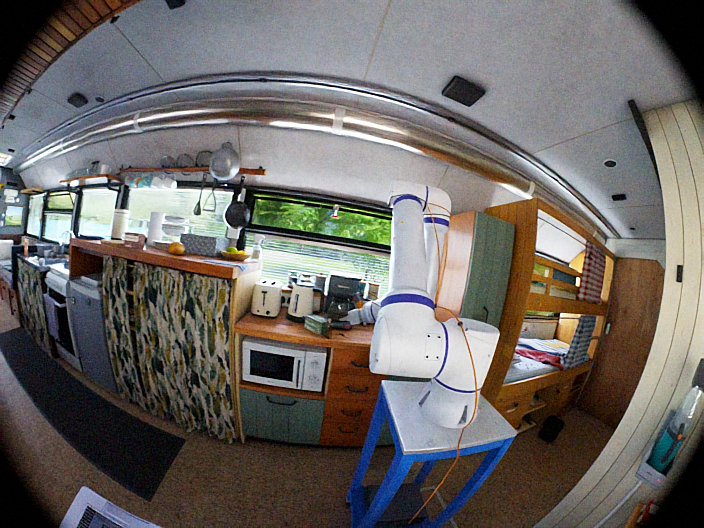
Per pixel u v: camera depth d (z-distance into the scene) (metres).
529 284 1.055
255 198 1.552
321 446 1.217
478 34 0.344
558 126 0.568
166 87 0.636
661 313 0.190
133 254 0.874
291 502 0.726
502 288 1.205
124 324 0.882
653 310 0.698
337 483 0.920
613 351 1.136
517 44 0.308
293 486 0.844
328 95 0.871
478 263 1.163
